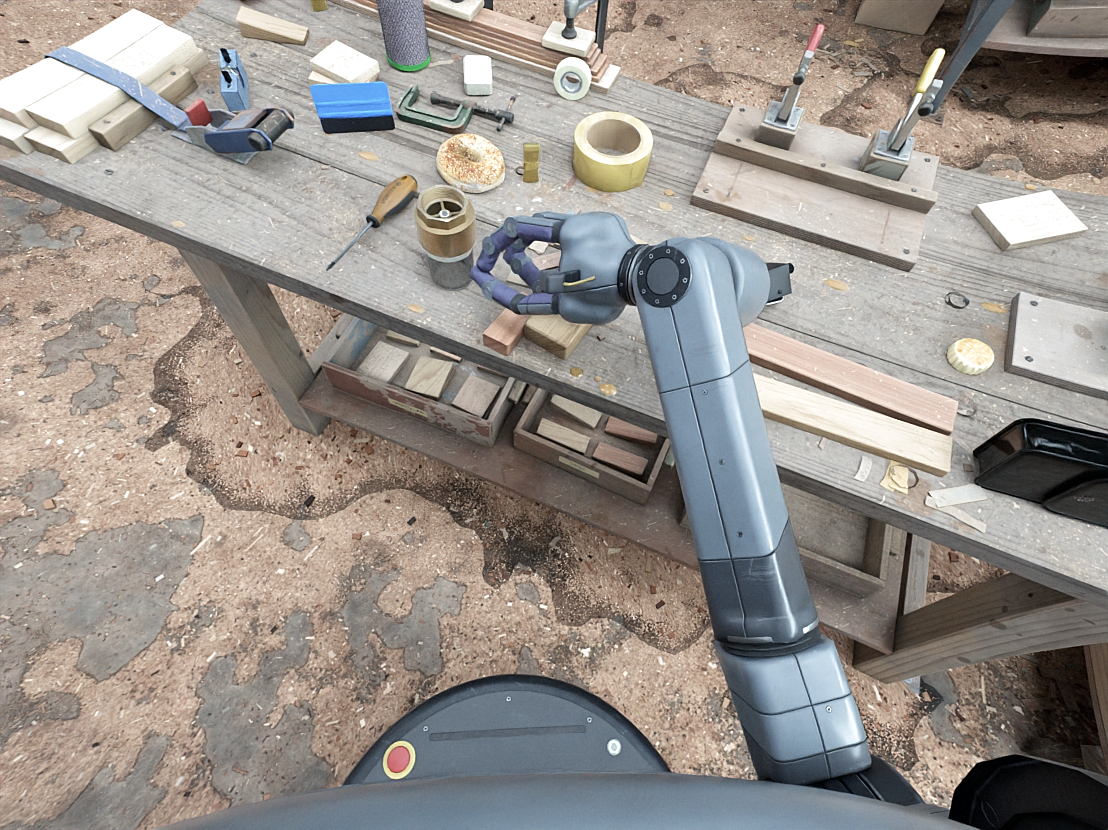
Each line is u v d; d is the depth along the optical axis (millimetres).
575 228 627
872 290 857
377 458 1551
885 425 734
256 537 1451
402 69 1029
